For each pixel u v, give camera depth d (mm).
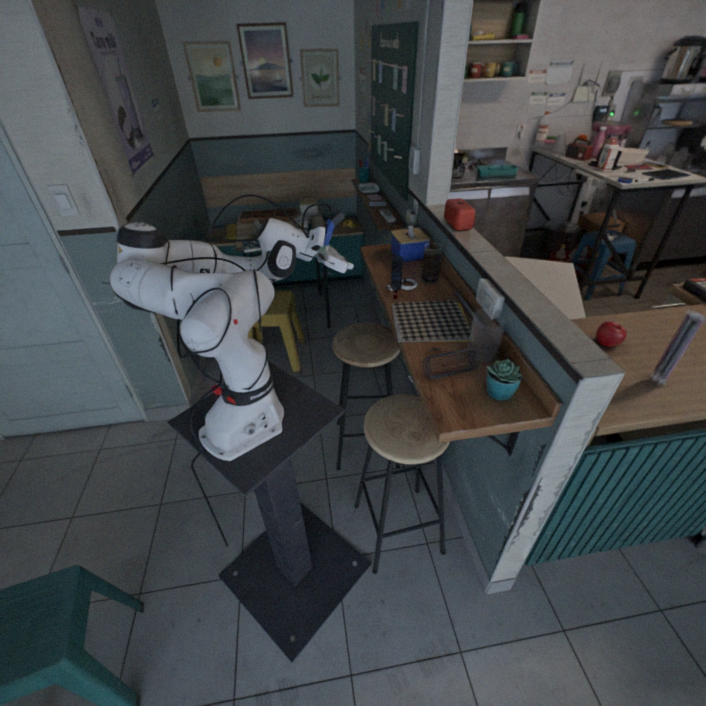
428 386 1080
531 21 2849
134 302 897
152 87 2324
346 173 3404
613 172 2809
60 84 1353
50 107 1387
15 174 1491
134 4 2179
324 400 1121
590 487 1260
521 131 3425
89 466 2103
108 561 1718
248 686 1378
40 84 1345
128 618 1547
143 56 2227
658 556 1688
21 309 1815
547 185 3773
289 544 1423
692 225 3370
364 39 2559
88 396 2172
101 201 1593
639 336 1400
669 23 3136
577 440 1024
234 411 965
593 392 913
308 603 1564
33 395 2110
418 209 1875
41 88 1352
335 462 2092
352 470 2051
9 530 1837
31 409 2163
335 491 1959
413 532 1791
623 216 3598
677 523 1555
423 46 1539
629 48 3197
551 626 1498
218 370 2688
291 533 1401
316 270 3508
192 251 1094
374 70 2315
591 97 3348
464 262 1429
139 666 1428
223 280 869
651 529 1566
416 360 1166
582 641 1460
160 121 2401
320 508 1891
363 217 3342
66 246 1676
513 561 1443
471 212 1476
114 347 2007
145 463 2111
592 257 2960
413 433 1339
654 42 3200
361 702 1339
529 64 2949
